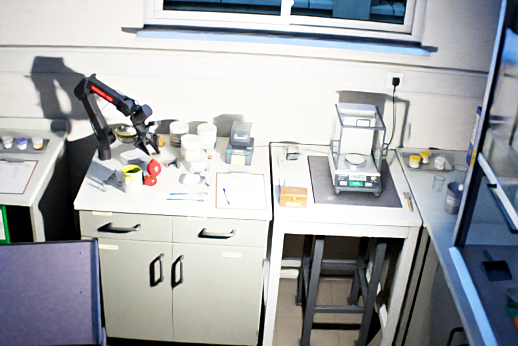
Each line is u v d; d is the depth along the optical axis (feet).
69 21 10.712
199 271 10.230
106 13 10.664
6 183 9.834
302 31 11.005
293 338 11.691
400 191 10.430
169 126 11.659
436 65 11.130
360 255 12.036
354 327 12.027
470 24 10.768
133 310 10.608
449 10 10.658
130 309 10.598
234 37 10.724
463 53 11.020
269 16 10.892
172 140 11.197
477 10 10.647
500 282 8.420
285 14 10.876
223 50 11.005
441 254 8.991
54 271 7.327
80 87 10.175
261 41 10.626
